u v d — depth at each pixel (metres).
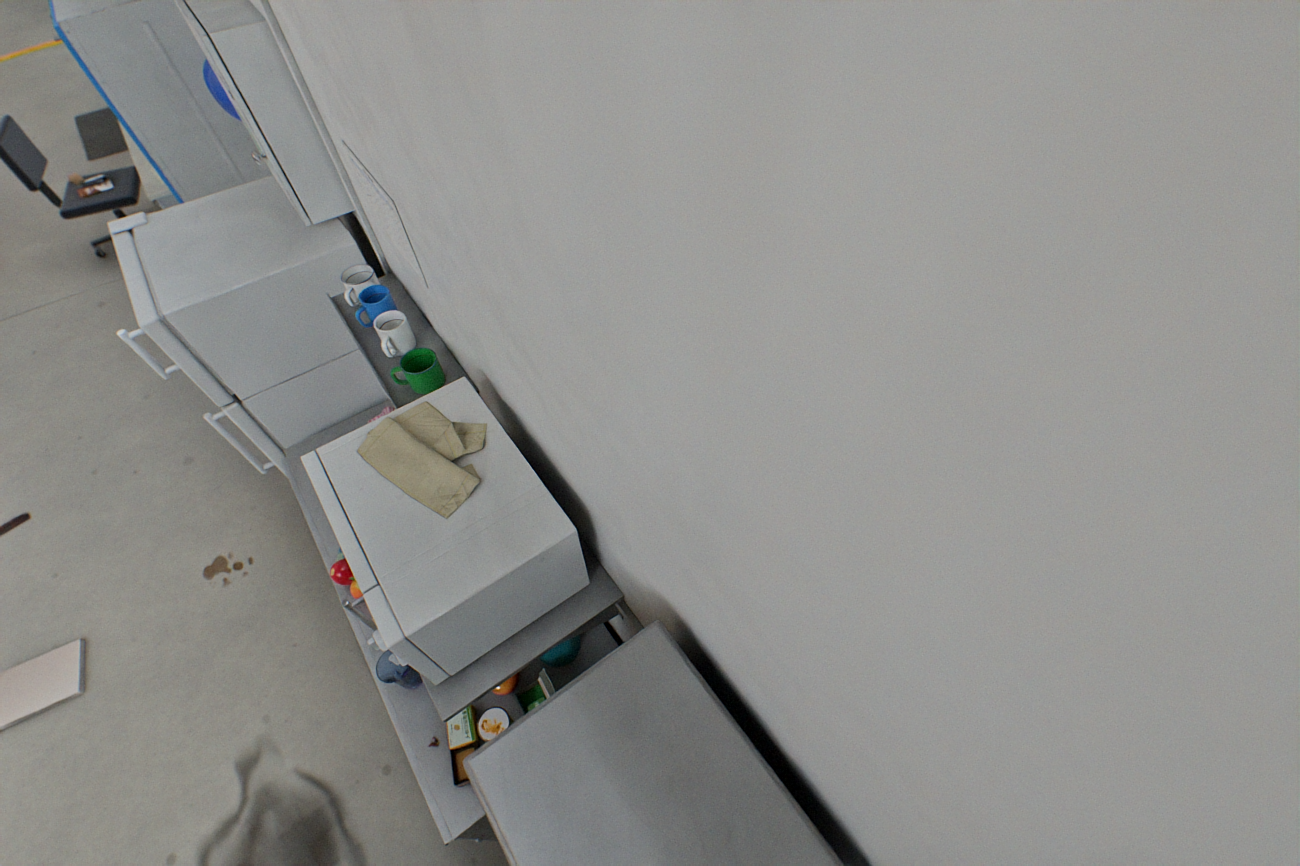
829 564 0.442
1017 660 0.321
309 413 2.047
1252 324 0.167
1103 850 0.341
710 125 0.311
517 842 0.726
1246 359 0.172
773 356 0.369
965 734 0.402
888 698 0.471
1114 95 0.167
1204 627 0.224
